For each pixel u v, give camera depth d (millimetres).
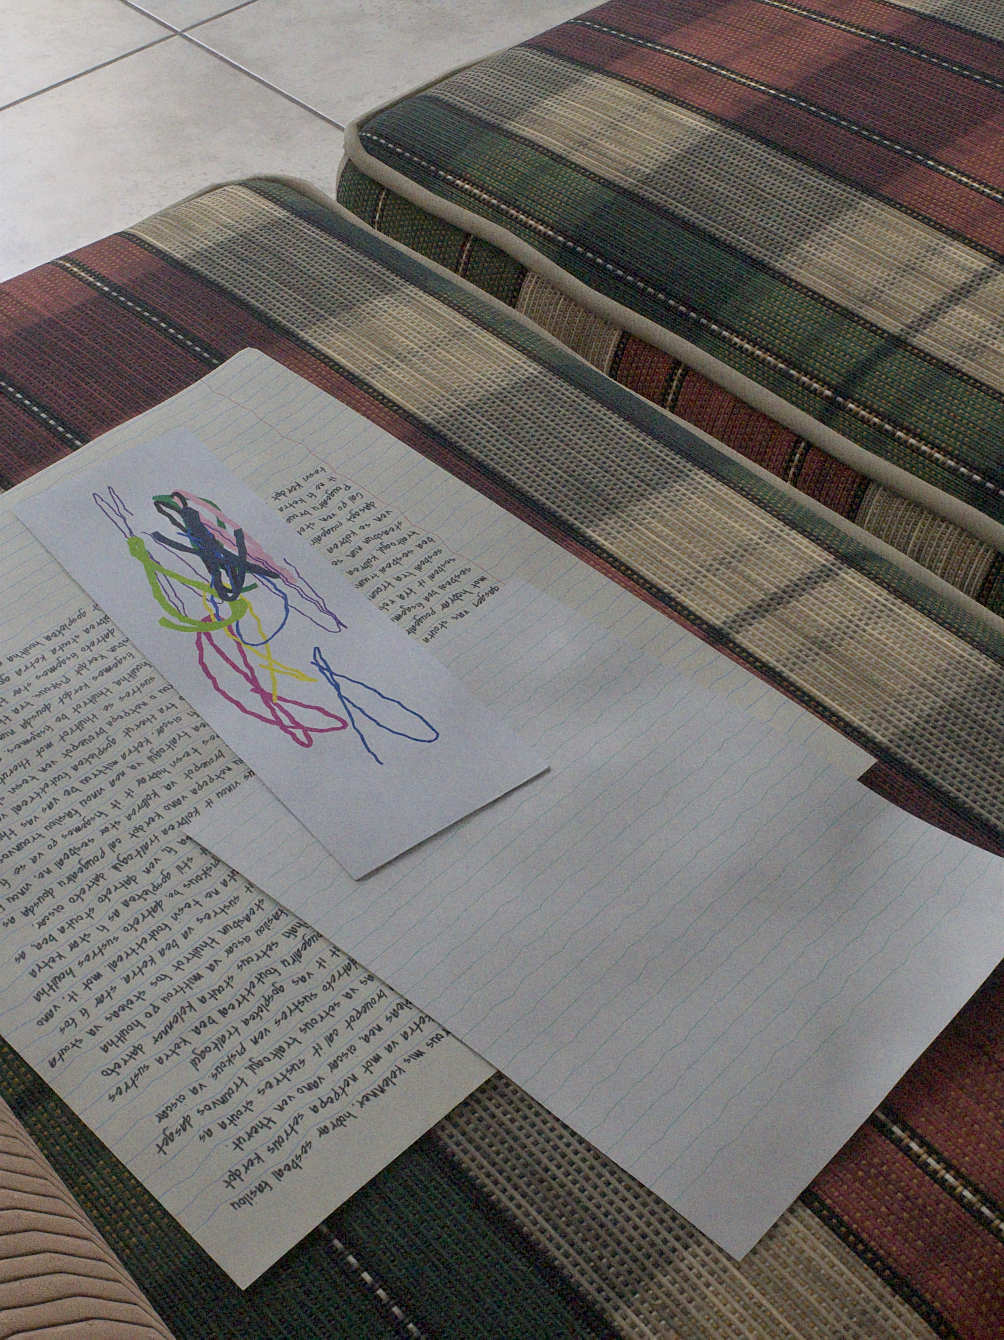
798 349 790
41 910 594
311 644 665
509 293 875
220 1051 555
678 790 614
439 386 770
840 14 954
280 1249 515
